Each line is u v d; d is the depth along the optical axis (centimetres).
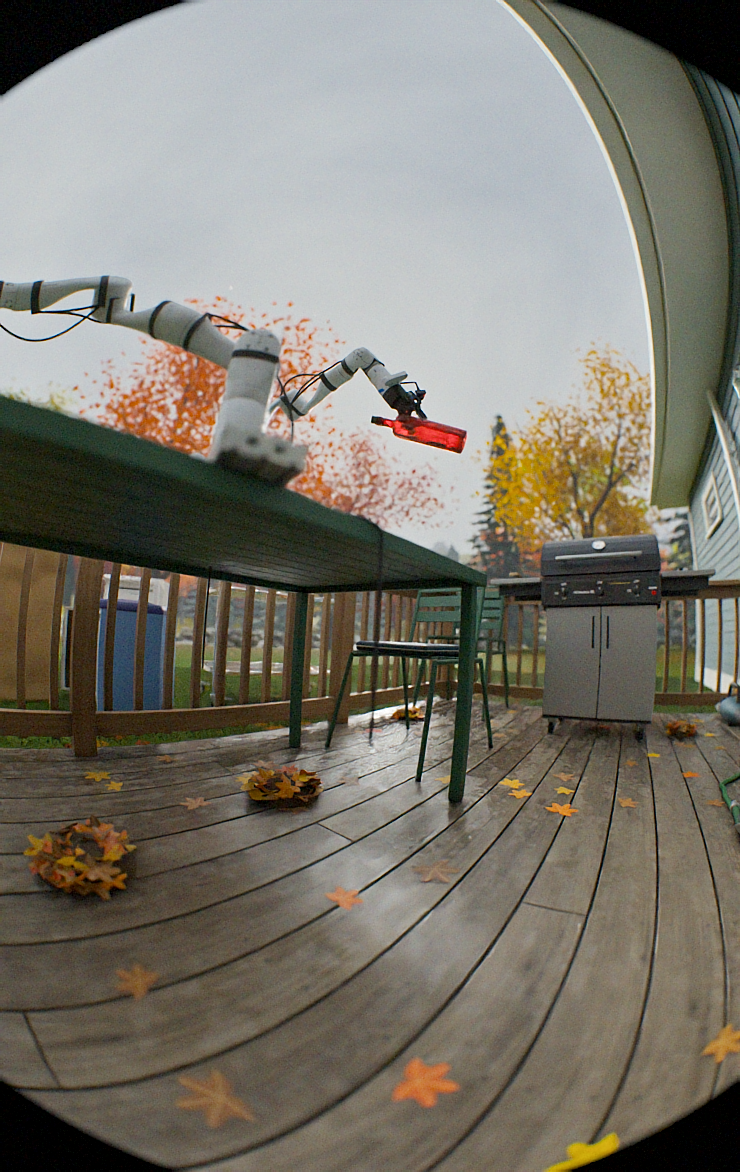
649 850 59.2
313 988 31.8
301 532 73.4
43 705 140.3
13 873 33.1
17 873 33.8
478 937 43.4
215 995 26.8
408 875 64.8
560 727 197.1
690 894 38.0
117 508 58.5
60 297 44.2
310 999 29.5
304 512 56.1
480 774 128.4
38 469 38.6
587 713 168.5
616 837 69.6
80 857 43.4
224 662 157.0
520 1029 21.4
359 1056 19.4
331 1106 10.8
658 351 178.2
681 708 212.6
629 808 84.0
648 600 153.3
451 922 48.4
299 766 131.0
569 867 61.2
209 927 41.5
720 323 123.6
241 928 43.2
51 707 96.2
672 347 163.9
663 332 159.4
